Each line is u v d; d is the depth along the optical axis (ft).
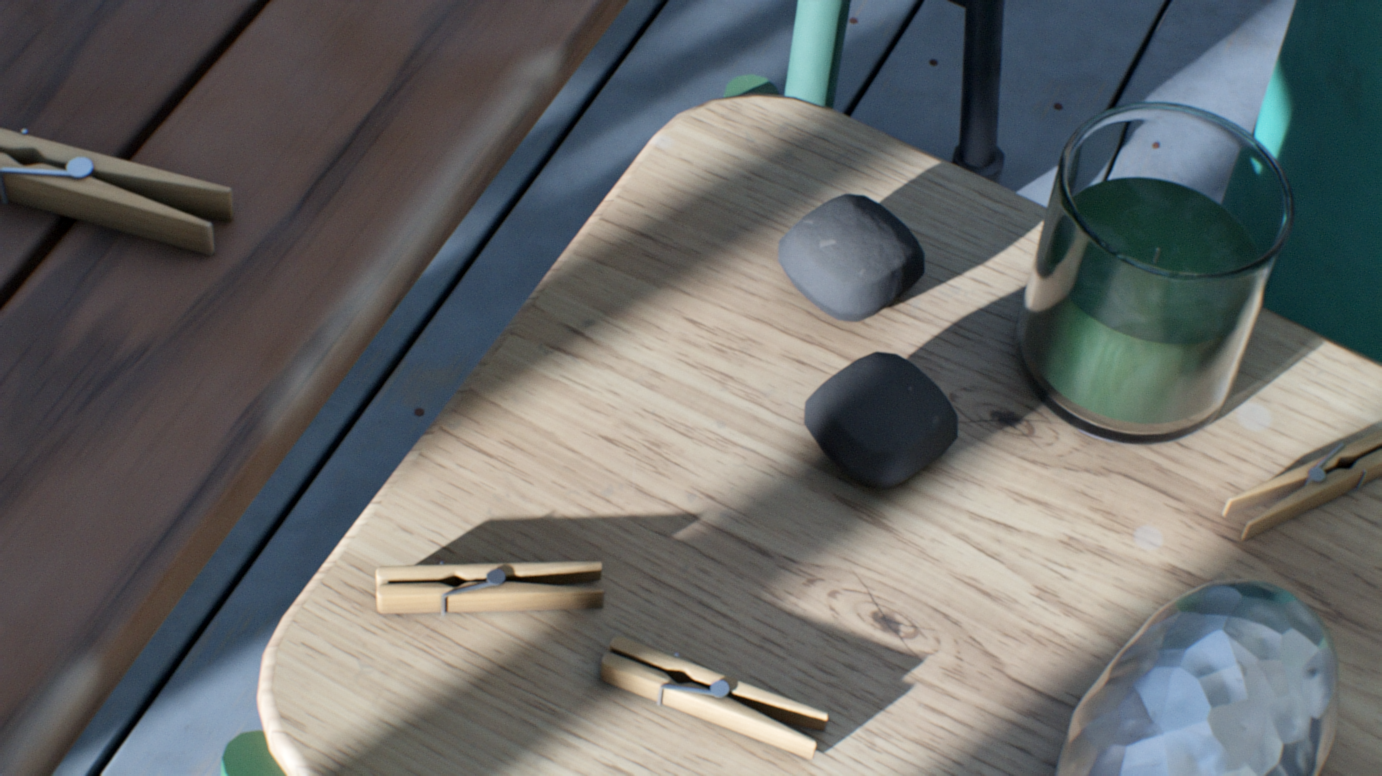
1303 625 2.565
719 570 2.793
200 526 1.734
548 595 2.719
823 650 2.739
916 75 5.411
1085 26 5.545
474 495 2.831
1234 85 5.467
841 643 2.746
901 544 2.830
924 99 5.369
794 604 2.772
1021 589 2.804
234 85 1.984
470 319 4.920
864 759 2.659
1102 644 2.767
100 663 1.663
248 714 4.353
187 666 4.402
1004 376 2.987
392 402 4.785
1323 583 2.836
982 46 4.944
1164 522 2.873
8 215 1.888
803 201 3.133
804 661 2.729
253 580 4.521
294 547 4.570
